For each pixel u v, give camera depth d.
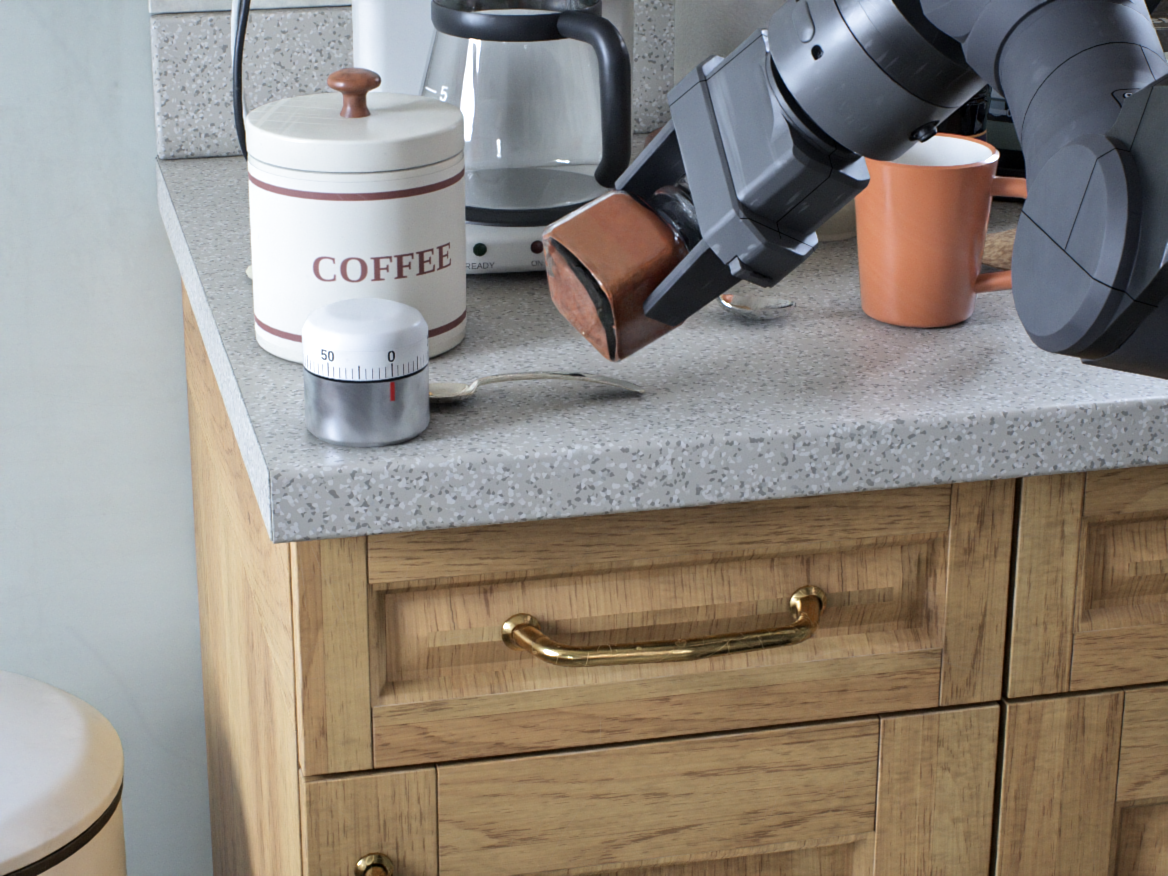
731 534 1.333
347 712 1.315
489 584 1.318
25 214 1.797
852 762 1.399
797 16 1.142
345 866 1.345
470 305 1.476
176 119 1.778
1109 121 0.965
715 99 1.207
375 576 1.293
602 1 1.617
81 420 1.858
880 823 1.417
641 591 1.338
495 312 1.464
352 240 1.342
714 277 1.217
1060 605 1.397
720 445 1.277
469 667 1.332
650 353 1.396
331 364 1.244
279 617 1.360
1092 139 0.891
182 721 1.958
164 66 1.764
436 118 1.369
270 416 1.299
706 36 1.724
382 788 1.335
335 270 1.348
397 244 1.348
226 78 1.777
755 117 1.181
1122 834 1.469
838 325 1.444
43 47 1.760
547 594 1.327
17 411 1.844
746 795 1.390
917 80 1.122
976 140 1.452
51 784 1.575
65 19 1.757
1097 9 1.014
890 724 1.396
